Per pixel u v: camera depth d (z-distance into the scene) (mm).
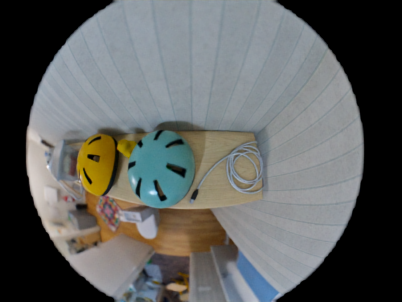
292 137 172
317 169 89
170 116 256
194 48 92
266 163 291
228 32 60
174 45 85
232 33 60
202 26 55
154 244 1428
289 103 162
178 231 1593
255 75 125
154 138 205
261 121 266
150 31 53
